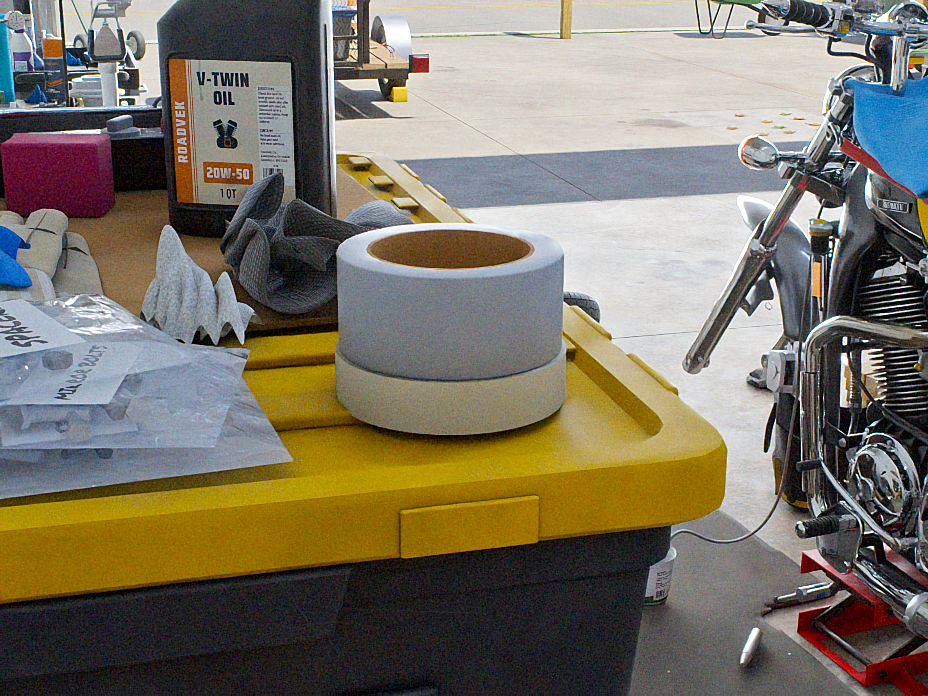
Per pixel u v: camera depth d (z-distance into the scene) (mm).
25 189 1026
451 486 583
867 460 2637
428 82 10974
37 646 557
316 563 576
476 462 602
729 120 9222
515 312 634
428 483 582
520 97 10205
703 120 9218
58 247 877
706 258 5780
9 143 1017
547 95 10308
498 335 632
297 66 924
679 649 2799
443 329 627
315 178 954
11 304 681
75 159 1019
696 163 7777
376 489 576
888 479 2590
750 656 2743
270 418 655
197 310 734
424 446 640
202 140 952
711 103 9952
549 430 660
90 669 567
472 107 9733
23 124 1205
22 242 817
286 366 745
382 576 606
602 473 599
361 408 655
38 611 553
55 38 4258
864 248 2675
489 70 11709
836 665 2753
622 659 668
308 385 718
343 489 575
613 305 5124
